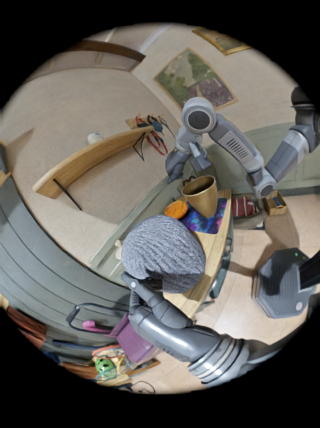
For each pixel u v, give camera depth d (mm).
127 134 303
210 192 287
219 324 279
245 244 695
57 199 249
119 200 448
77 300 208
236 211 989
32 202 161
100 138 292
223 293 494
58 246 229
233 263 653
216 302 463
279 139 290
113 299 333
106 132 383
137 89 497
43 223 197
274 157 122
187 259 172
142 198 536
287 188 480
